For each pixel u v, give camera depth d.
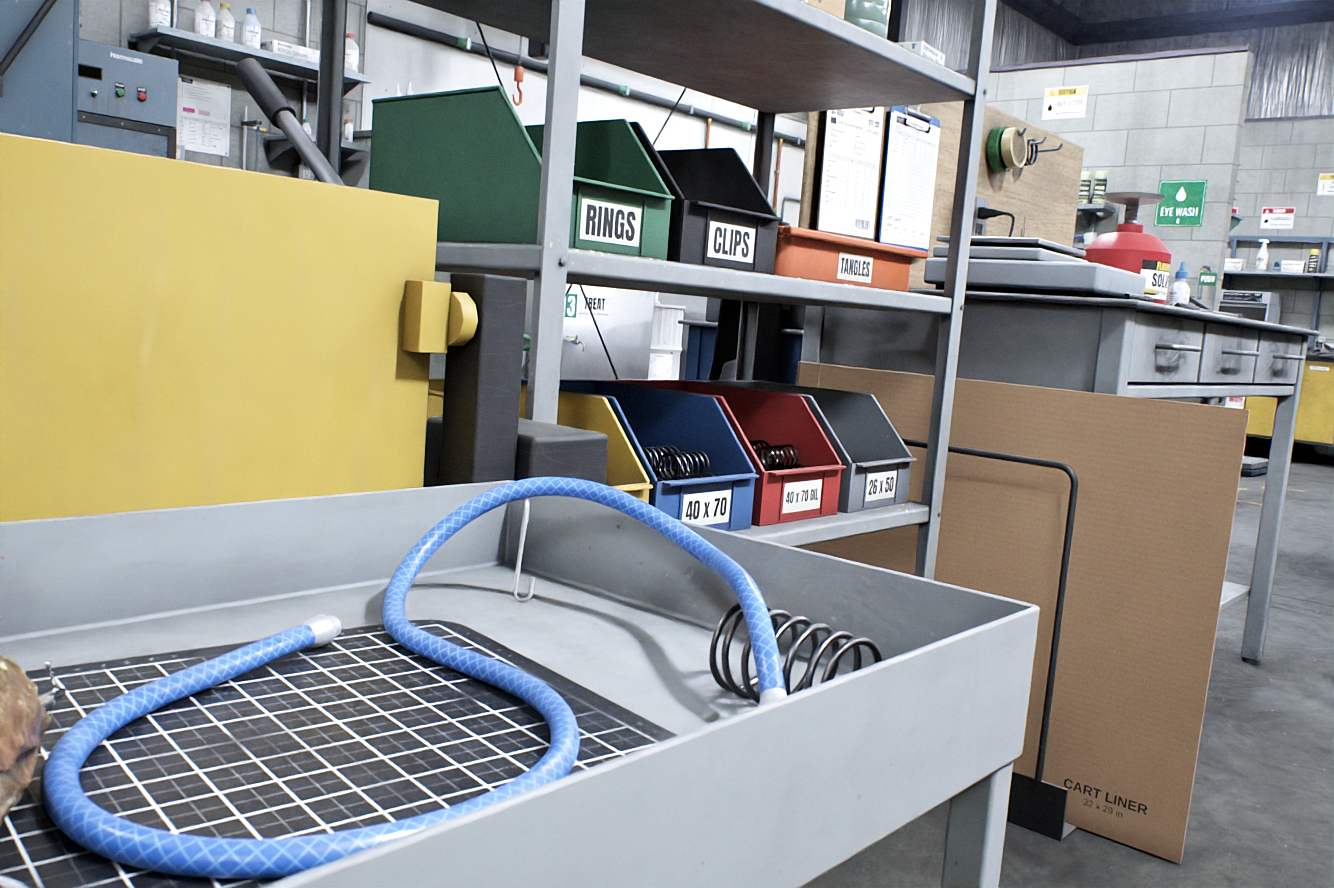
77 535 0.676
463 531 0.902
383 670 0.643
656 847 0.395
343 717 0.569
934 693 0.548
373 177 1.442
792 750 0.456
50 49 2.295
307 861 0.408
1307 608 3.737
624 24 1.556
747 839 0.439
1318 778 2.220
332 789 0.487
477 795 0.492
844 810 0.496
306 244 0.874
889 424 1.974
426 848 0.315
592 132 1.468
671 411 1.697
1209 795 2.091
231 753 0.515
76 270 0.749
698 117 6.591
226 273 0.828
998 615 0.654
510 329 0.984
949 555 2.062
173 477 0.819
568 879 0.362
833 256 1.711
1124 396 1.860
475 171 1.309
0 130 2.247
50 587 0.668
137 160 0.769
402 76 5.042
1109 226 6.352
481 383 0.968
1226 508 1.755
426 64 5.129
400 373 0.956
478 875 0.332
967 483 2.040
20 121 2.272
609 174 1.450
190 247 0.805
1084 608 1.898
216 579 0.747
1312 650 3.199
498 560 0.935
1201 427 1.781
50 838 0.426
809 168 2.280
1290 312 9.573
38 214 0.727
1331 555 4.802
